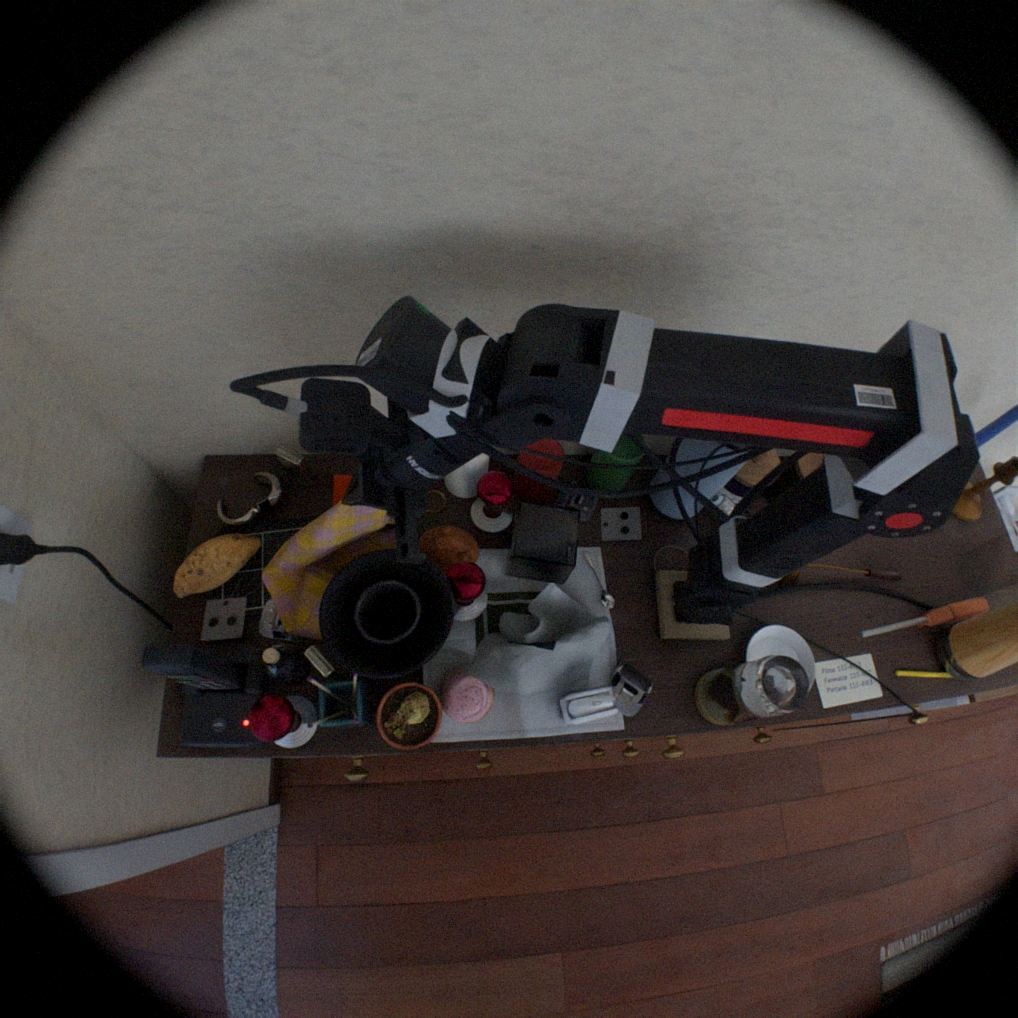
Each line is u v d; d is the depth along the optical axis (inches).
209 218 15.47
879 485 12.10
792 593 28.75
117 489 25.61
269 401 12.94
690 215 16.83
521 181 15.46
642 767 53.45
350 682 21.97
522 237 17.35
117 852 22.59
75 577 22.12
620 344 11.91
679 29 11.56
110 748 23.81
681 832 51.19
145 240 15.80
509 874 48.02
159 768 28.25
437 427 14.17
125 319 18.77
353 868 46.63
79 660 22.06
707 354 11.86
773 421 11.81
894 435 11.31
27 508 19.06
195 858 44.98
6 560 16.74
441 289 19.18
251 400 24.21
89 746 22.17
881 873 51.00
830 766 55.39
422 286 18.98
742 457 16.65
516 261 18.25
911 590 29.74
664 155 14.85
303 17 10.67
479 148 14.40
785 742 56.02
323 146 13.88
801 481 16.82
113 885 42.58
